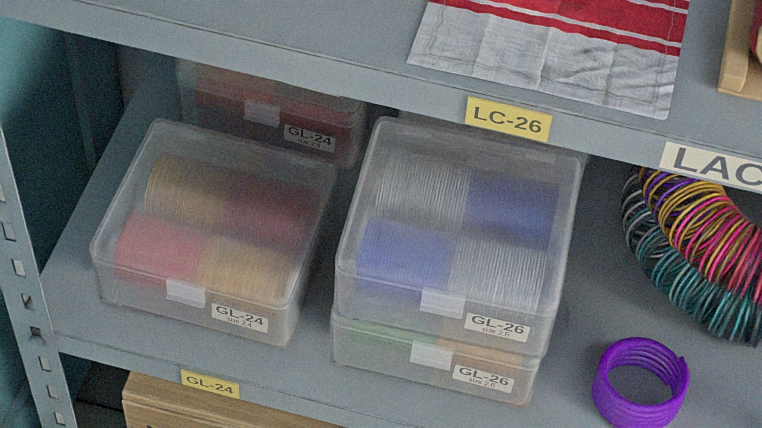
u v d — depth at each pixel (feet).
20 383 5.298
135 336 4.018
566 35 2.885
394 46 2.848
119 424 5.866
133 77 5.501
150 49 2.955
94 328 4.027
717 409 3.961
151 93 4.579
